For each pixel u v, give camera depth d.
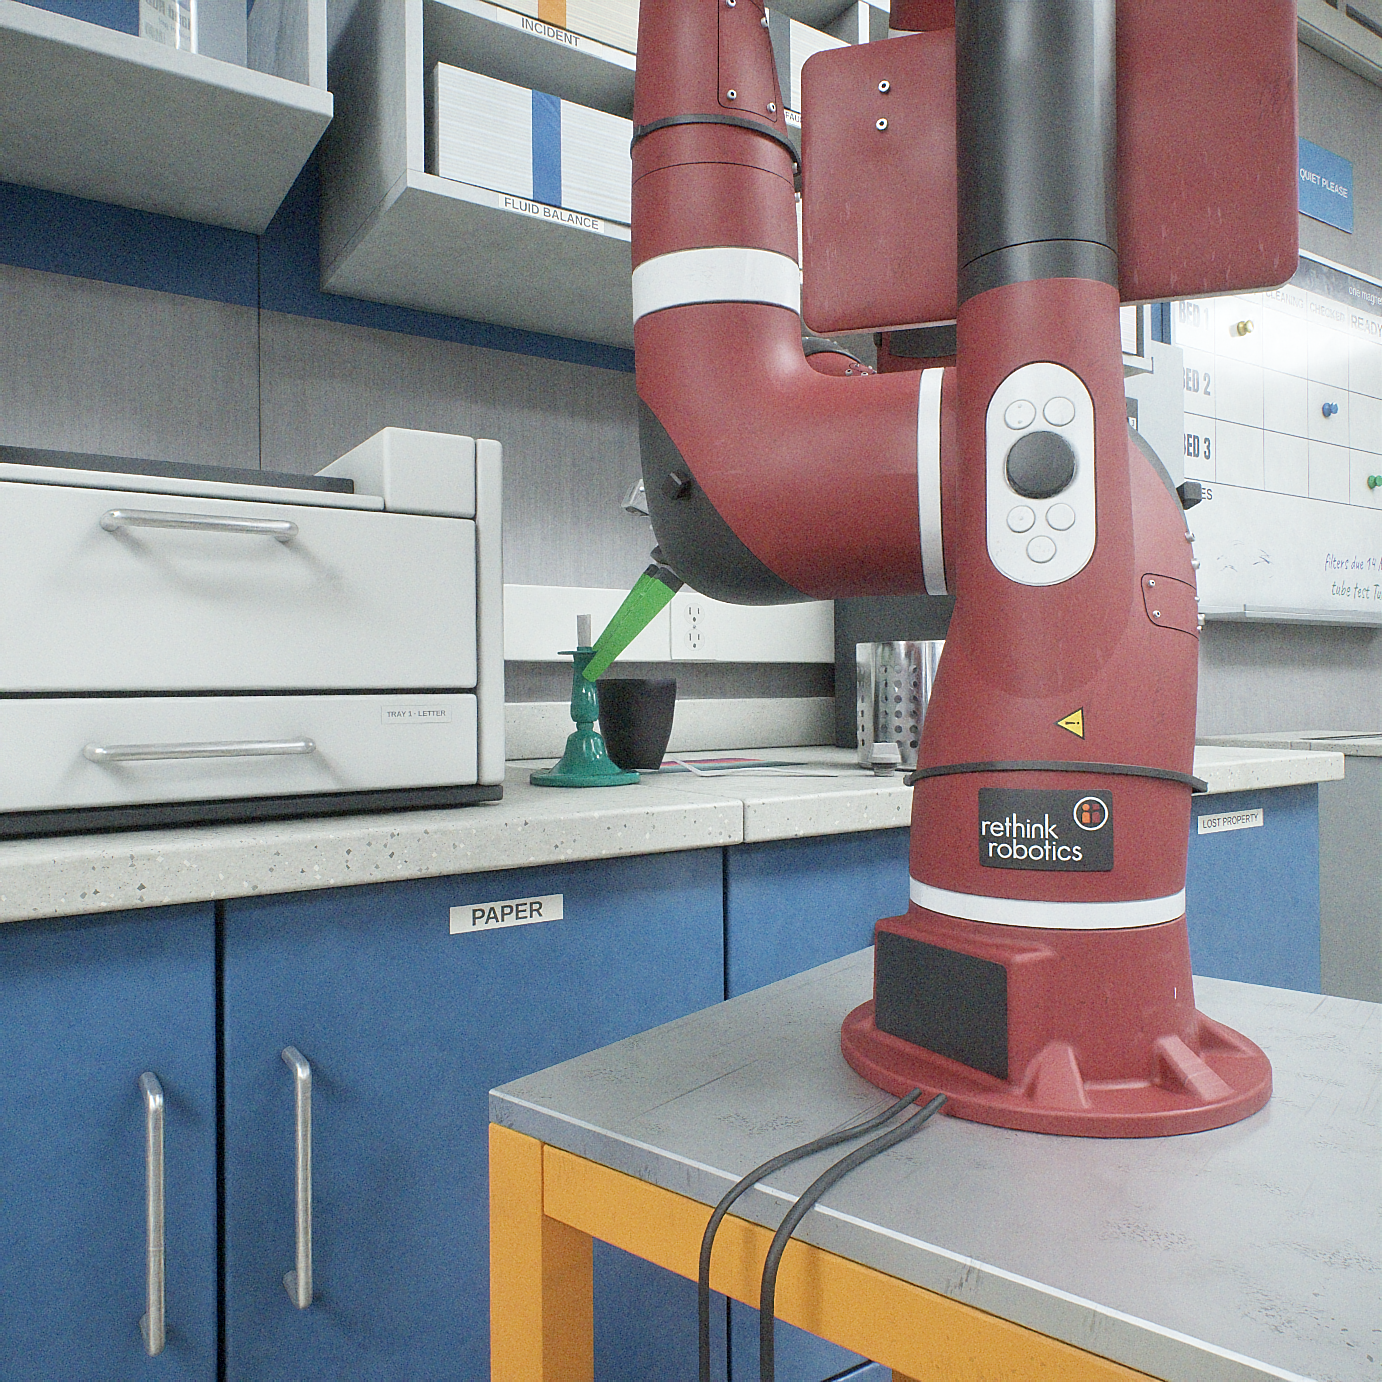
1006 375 0.534
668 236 0.645
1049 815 0.502
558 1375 0.510
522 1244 0.509
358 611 0.739
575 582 1.375
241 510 0.699
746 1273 0.427
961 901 0.525
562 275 1.162
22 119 0.929
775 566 0.646
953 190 0.594
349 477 0.827
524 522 1.338
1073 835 0.500
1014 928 0.508
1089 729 0.507
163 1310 0.605
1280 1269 0.359
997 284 0.540
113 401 1.094
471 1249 0.742
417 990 0.723
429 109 0.991
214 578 0.689
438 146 0.971
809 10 1.263
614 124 1.062
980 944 0.512
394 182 0.983
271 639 0.708
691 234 0.639
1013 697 0.519
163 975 0.640
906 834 0.967
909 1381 0.814
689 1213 0.446
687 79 0.633
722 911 0.858
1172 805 0.517
